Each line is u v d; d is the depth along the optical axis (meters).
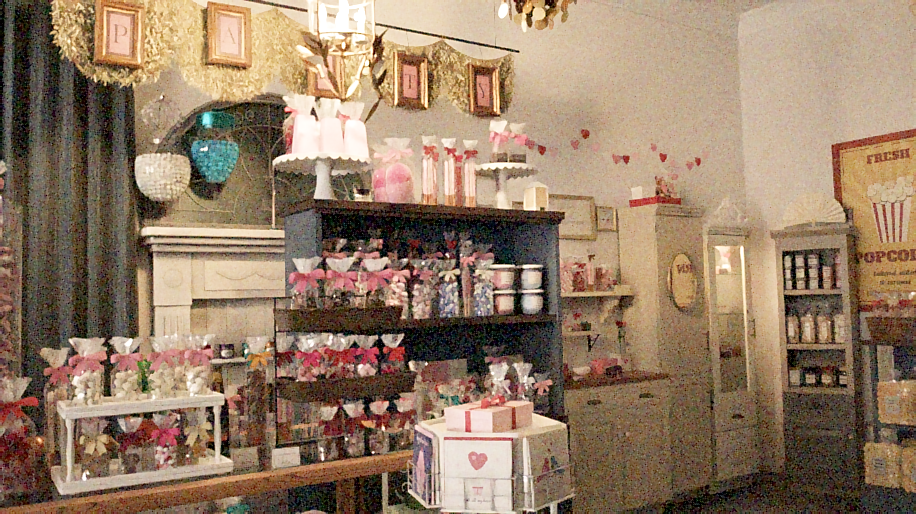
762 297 6.112
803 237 5.371
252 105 4.019
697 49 6.040
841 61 5.575
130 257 3.515
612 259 5.390
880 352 5.318
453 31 4.771
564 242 5.158
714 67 6.141
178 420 2.098
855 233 5.359
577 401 4.542
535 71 5.113
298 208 2.865
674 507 5.079
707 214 5.978
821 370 5.542
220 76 3.113
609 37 5.513
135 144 3.598
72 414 1.576
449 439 1.619
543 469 1.627
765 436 6.073
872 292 5.356
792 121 5.904
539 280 3.369
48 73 3.394
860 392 5.320
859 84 5.461
